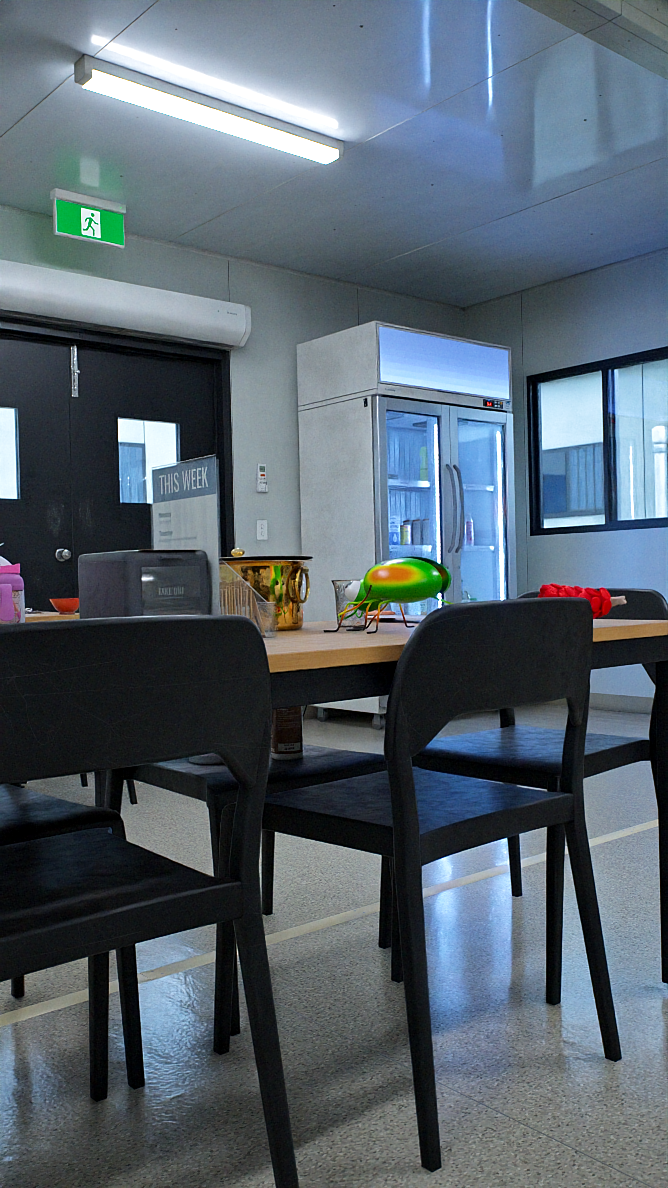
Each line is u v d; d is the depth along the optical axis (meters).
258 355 6.002
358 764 2.159
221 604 1.675
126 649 1.115
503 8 3.400
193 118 3.979
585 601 1.700
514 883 2.670
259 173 4.718
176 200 5.024
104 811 1.741
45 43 3.548
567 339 6.478
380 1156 1.487
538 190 5.011
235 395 5.896
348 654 1.454
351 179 4.815
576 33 3.564
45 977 2.203
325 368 5.913
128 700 1.126
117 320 5.258
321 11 3.391
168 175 4.714
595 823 3.447
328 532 5.932
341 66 3.756
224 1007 1.813
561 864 2.013
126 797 4.064
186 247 5.689
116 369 5.490
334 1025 1.929
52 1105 1.657
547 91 3.990
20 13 3.358
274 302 6.080
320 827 1.668
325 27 3.489
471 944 2.338
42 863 1.423
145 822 3.626
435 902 2.648
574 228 5.572
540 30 3.543
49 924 1.151
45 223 5.161
